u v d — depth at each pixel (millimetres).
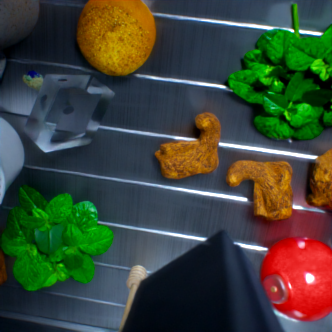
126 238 539
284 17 412
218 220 512
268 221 503
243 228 512
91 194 520
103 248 531
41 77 459
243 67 436
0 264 560
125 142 486
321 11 406
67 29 443
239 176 459
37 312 611
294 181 479
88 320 604
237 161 468
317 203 458
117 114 474
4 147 454
